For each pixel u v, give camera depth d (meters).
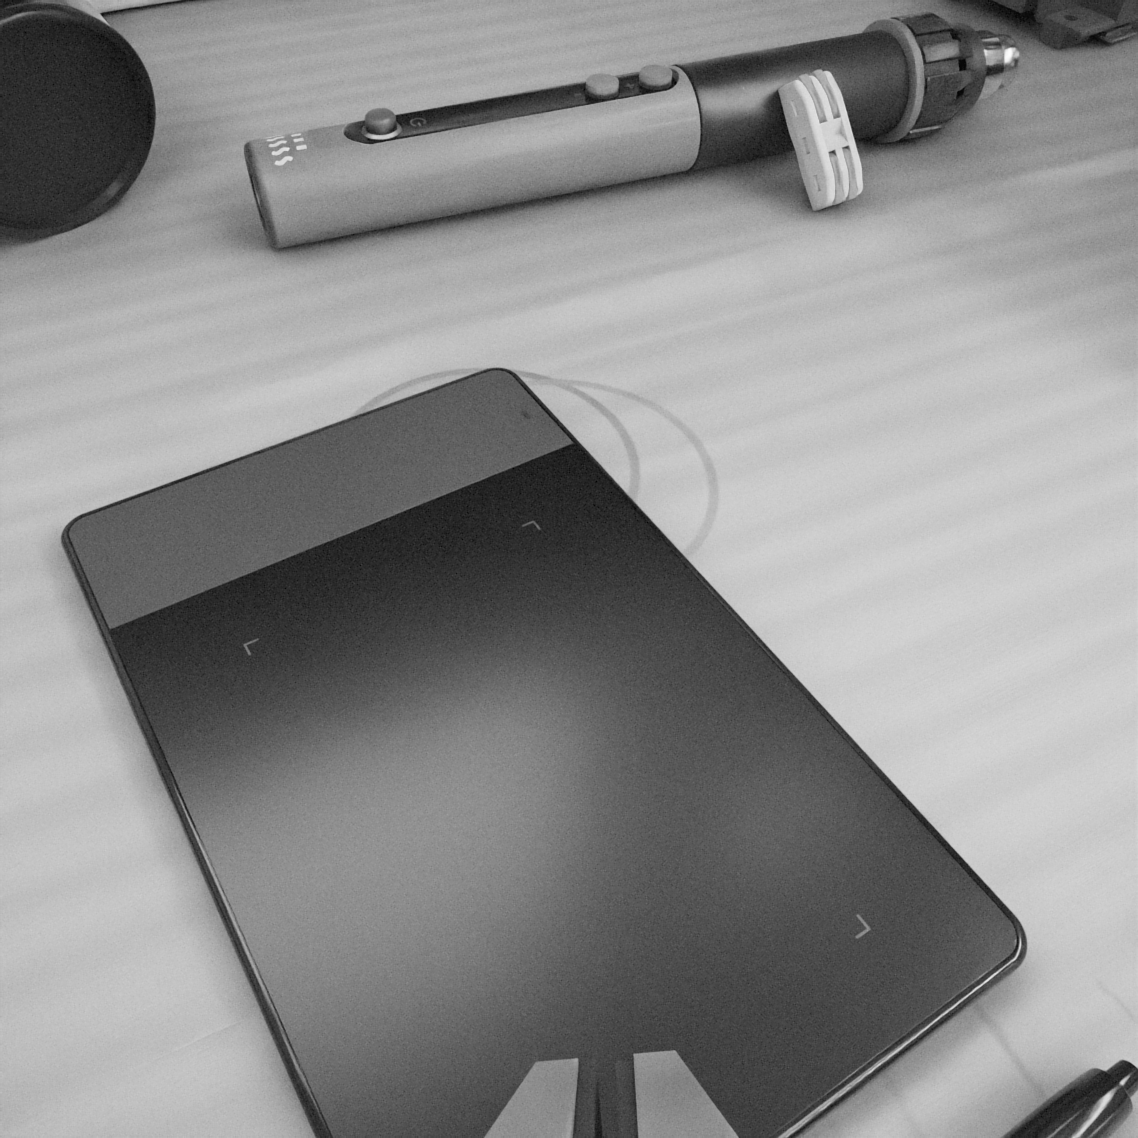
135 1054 0.161
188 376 0.267
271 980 0.162
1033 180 0.350
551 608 0.212
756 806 0.185
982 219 0.332
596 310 0.292
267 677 0.199
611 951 0.167
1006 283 0.309
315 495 0.231
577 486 0.235
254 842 0.177
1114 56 0.419
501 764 0.188
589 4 0.433
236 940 0.166
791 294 0.301
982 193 0.343
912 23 0.337
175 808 0.181
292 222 0.292
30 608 0.217
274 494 0.230
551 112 0.305
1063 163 0.359
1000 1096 0.162
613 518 0.229
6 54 0.265
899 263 0.314
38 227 0.302
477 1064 0.155
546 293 0.297
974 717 0.208
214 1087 0.159
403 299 0.293
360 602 0.211
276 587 0.213
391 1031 0.158
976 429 0.265
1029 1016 0.170
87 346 0.274
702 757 0.191
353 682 0.199
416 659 0.203
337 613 0.209
